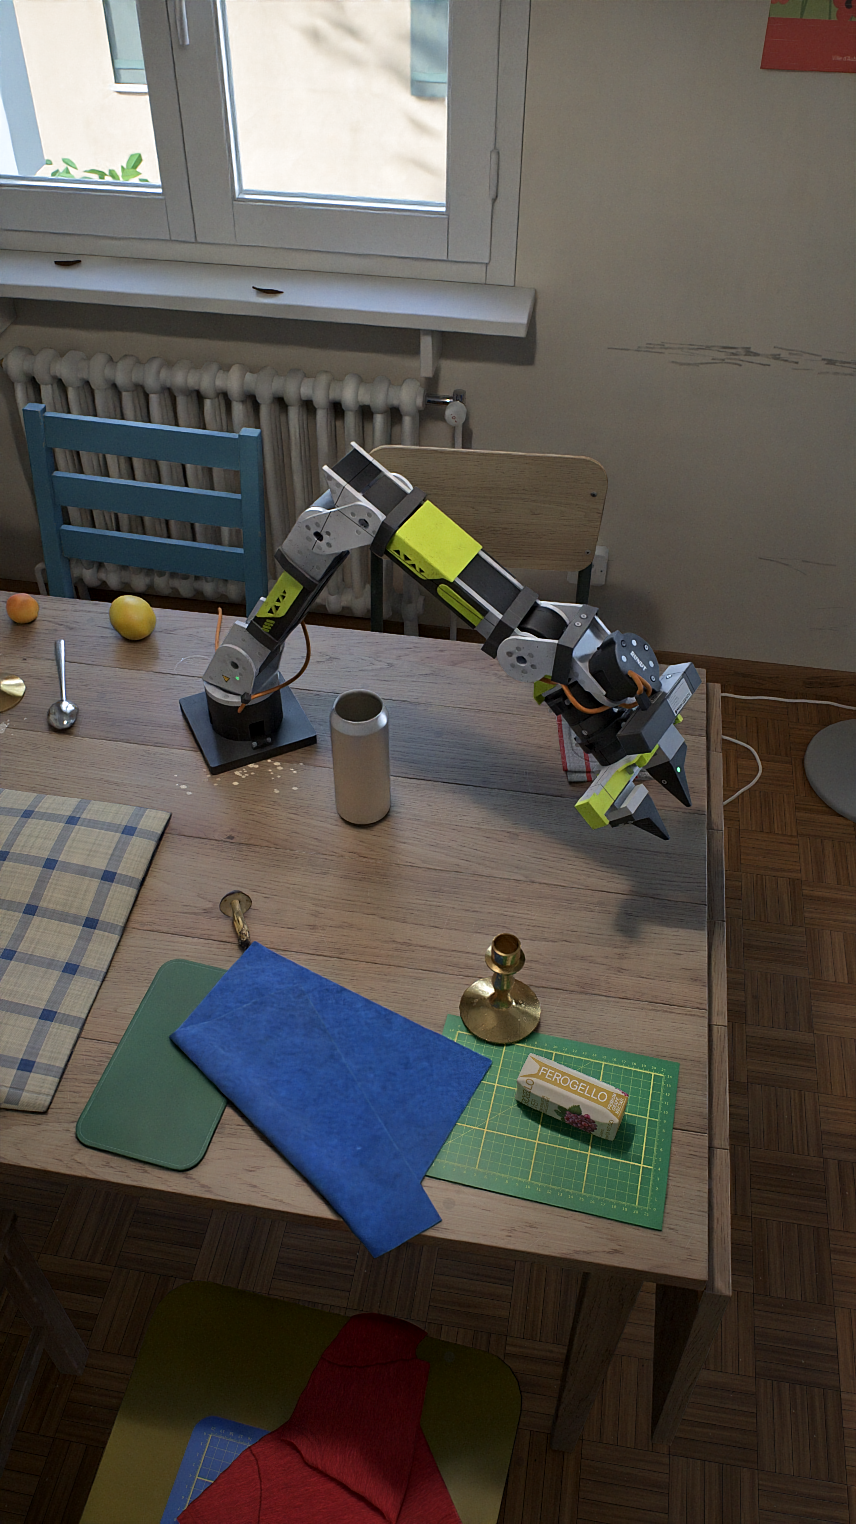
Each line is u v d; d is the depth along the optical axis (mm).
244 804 1409
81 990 1206
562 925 1283
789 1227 1797
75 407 2381
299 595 1261
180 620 1671
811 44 1828
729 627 2643
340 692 1561
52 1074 1134
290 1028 1177
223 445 1908
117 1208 1805
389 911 1294
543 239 2116
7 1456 1398
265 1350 1237
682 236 2073
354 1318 1261
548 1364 1648
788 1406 1610
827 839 2388
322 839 1370
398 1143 1090
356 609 2624
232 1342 1242
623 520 2496
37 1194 1819
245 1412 1192
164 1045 1161
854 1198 1832
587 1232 1033
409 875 1332
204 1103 1115
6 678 1560
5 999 1193
